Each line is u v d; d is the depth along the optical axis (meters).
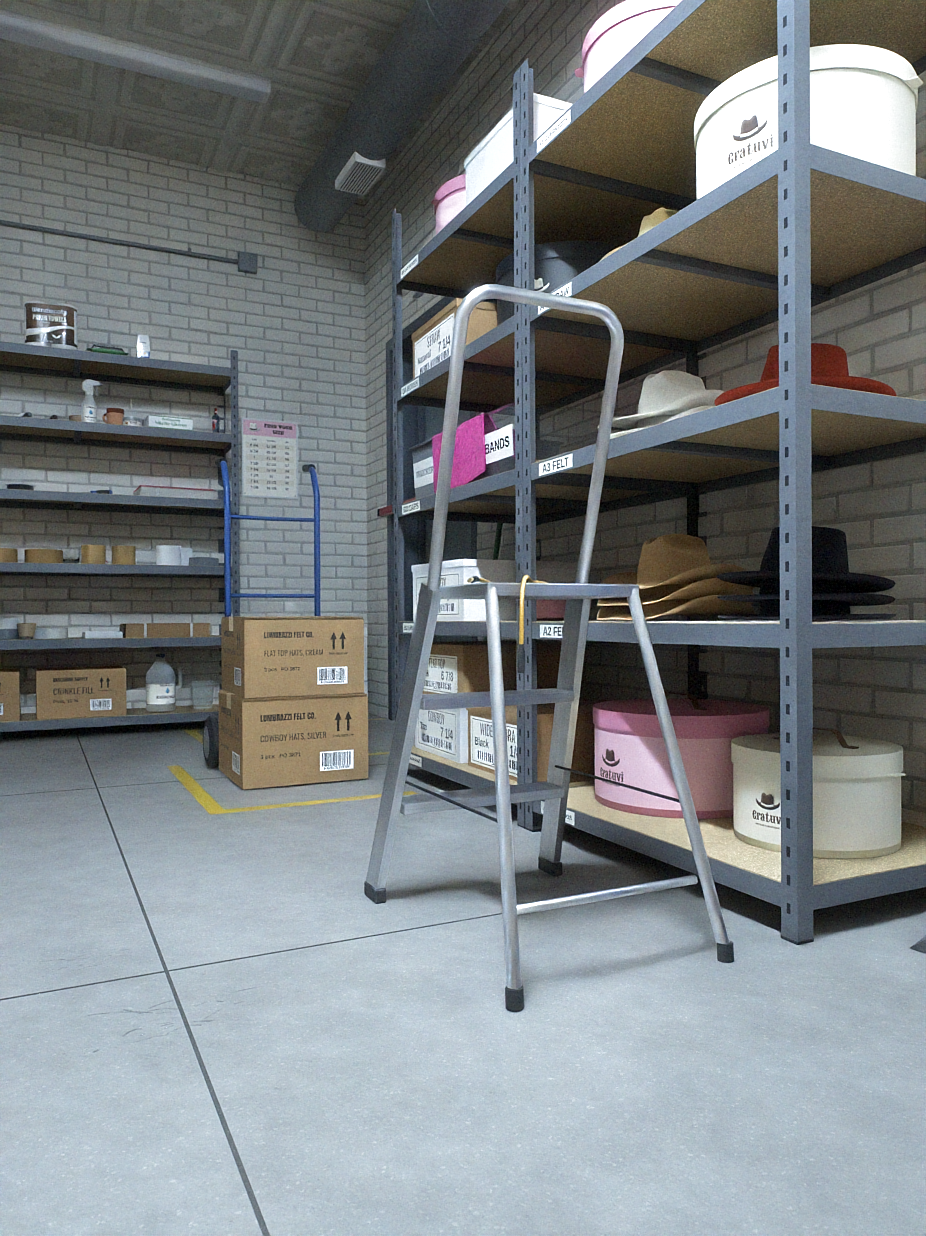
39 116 4.370
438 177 4.311
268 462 5.013
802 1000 1.326
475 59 3.945
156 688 4.521
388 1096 1.068
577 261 2.531
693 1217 0.850
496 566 2.917
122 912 1.742
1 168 4.441
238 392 4.956
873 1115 1.021
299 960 1.493
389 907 1.762
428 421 4.961
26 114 4.351
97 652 4.643
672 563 2.212
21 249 4.483
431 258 3.064
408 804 1.737
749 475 2.459
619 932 1.615
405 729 1.701
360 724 3.127
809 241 1.552
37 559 4.268
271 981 1.407
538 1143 0.971
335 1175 0.917
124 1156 0.952
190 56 3.905
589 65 2.237
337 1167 0.931
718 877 1.725
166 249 4.760
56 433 4.476
